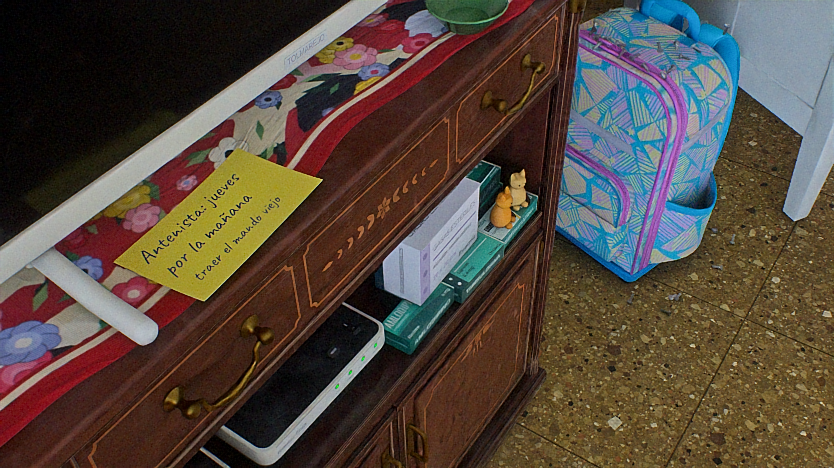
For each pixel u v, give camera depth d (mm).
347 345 892
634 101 1364
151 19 531
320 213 604
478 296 1019
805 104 1554
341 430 873
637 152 1406
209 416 628
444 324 970
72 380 500
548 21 871
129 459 567
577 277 1589
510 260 1066
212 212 599
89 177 538
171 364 540
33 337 524
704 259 1617
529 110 916
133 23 521
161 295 545
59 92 495
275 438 814
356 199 685
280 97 696
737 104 1959
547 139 1034
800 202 1646
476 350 1070
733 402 1391
